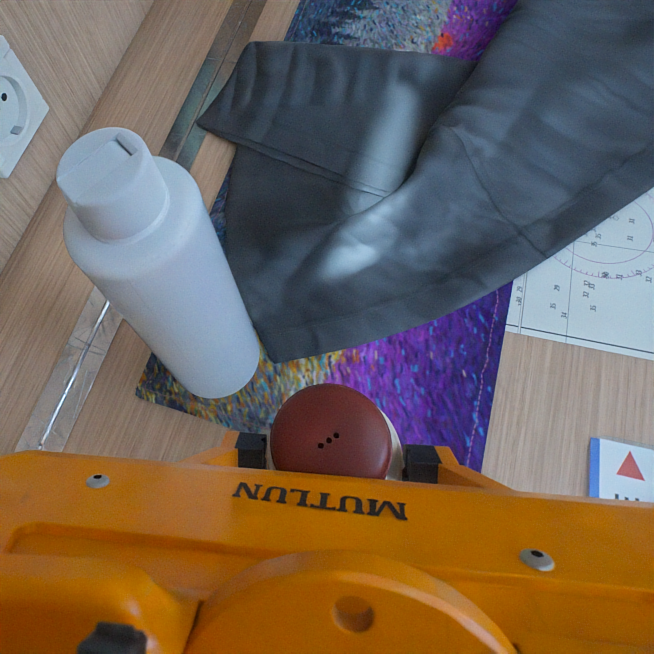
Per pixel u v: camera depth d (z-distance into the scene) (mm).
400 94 365
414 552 117
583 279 291
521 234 307
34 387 335
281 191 356
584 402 265
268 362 308
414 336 296
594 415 261
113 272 181
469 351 286
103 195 163
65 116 407
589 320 281
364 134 359
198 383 276
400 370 290
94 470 154
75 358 337
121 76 446
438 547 118
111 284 187
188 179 191
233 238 347
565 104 326
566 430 261
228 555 120
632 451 249
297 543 120
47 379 336
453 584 111
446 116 323
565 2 355
